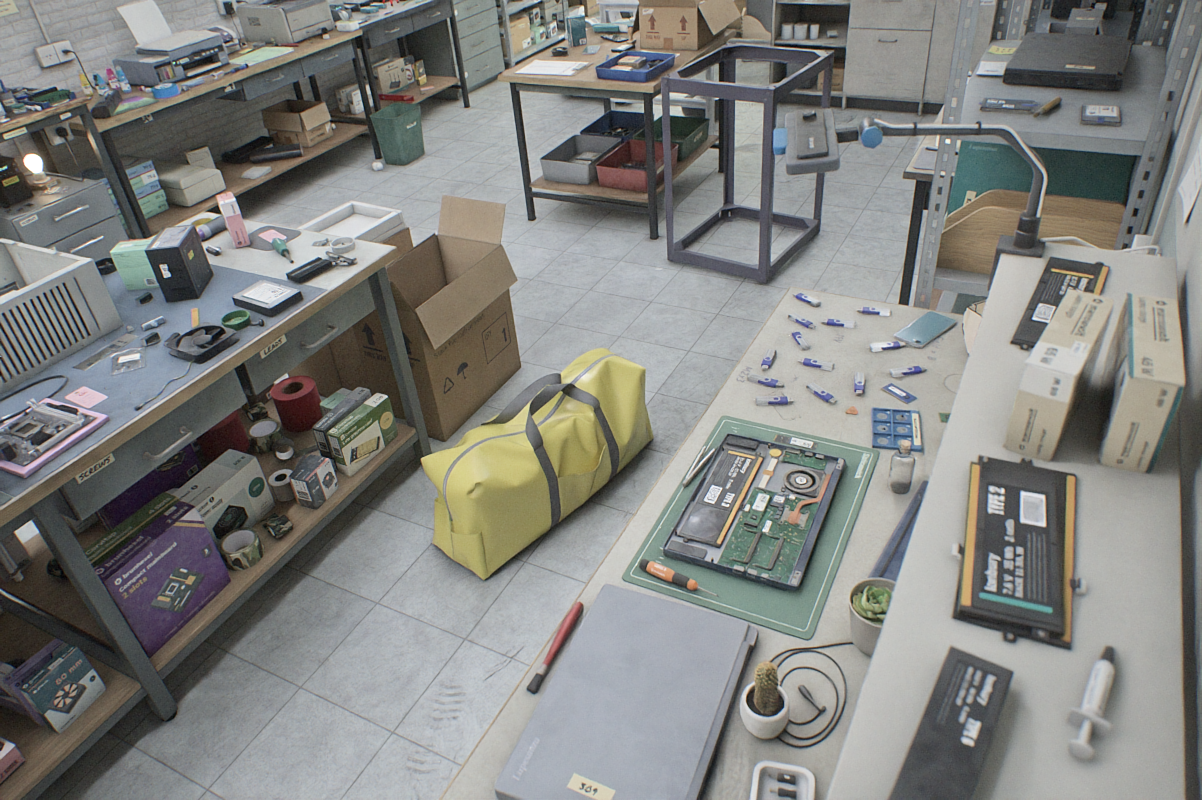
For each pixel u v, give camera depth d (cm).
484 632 226.7
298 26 473.6
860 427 164.2
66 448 173.9
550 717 115.0
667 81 343.6
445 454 236.4
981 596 70.5
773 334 193.6
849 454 157.7
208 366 196.7
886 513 145.0
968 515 78.1
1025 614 68.7
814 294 206.9
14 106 327.7
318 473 243.3
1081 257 117.9
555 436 245.1
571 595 234.8
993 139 175.3
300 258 241.1
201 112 489.4
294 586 245.3
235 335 207.5
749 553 137.3
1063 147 170.1
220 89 427.0
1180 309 112.5
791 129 119.7
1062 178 194.4
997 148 198.2
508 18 651.1
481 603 234.9
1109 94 185.9
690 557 137.8
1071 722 61.9
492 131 564.7
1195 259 110.5
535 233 429.1
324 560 252.9
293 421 274.7
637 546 143.1
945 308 252.3
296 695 214.9
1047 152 193.8
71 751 188.9
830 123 118.8
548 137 546.5
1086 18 279.6
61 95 338.5
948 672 64.0
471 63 629.6
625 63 388.4
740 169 477.8
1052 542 74.7
